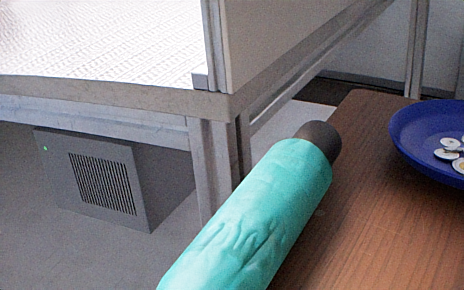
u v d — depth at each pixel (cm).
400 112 43.4
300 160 33.9
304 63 64.2
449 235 34.4
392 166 41.3
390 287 31.3
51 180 135.6
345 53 237.8
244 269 27.4
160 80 51.1
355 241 34.7
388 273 32.2
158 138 56.3
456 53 210.1
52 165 131.0
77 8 83.1
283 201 31.2
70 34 69.7
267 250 29.0
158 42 61.3
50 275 121.4
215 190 58.9
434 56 216.5
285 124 167.6
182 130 55.4
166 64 54.7
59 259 125.6
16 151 172.6
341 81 249.2
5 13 90.4
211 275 26.3
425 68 222.5
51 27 74.8
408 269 32.3
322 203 38.2
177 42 60.5
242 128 53.9
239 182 57.0
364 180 40.0
